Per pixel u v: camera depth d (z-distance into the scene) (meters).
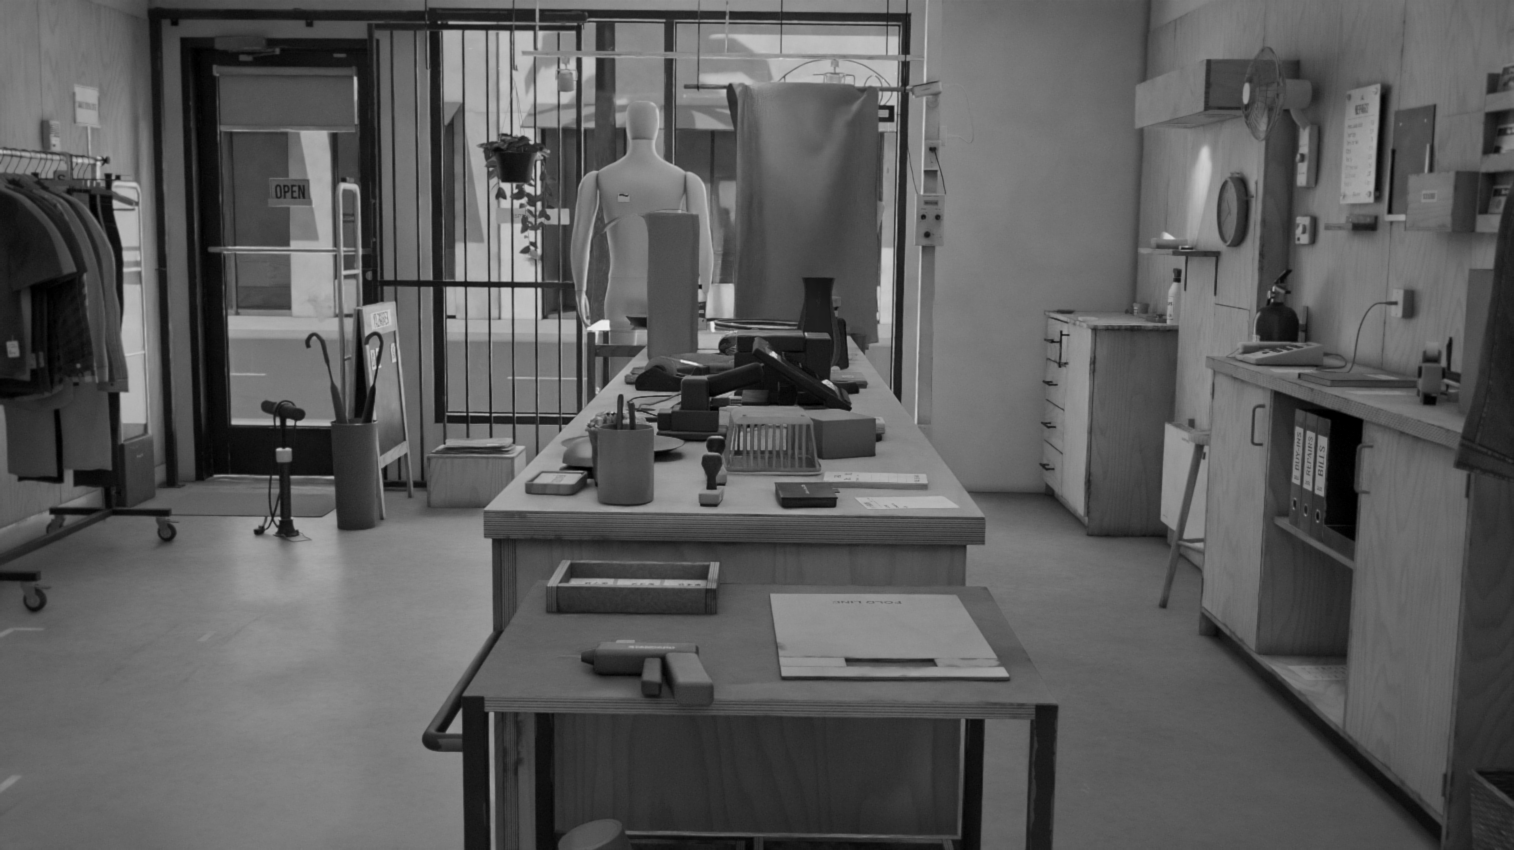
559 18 6.875
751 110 6.041
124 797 3.334
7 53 5.728
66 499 6.277
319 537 6.099
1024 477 7.346
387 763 3.571
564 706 1.372
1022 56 7.078
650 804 1.900
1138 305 6.824
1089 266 7.207
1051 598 5.253
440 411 7.348
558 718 1.885
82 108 5.726
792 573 1.859
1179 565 5.795
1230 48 5.778
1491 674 3.004
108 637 4.603
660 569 1.780
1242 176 5.300
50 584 5.255
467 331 7.088
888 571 1.858
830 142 6.071
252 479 7.404
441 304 7.072
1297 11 5.044
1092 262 7.205
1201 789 3.471
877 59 6.187
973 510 1.872
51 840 3.096
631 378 3.277
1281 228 5.100
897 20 7.088
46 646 4.496
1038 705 1.368
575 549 1.856
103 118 6.574
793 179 6.063
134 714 3.893
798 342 2.919
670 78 7.130
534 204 6.507
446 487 6.764
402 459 7.351
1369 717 3.445
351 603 5.057
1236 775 3.563
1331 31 4.736
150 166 7.089
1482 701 3.011
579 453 2.072
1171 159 6.608
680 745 1.889
